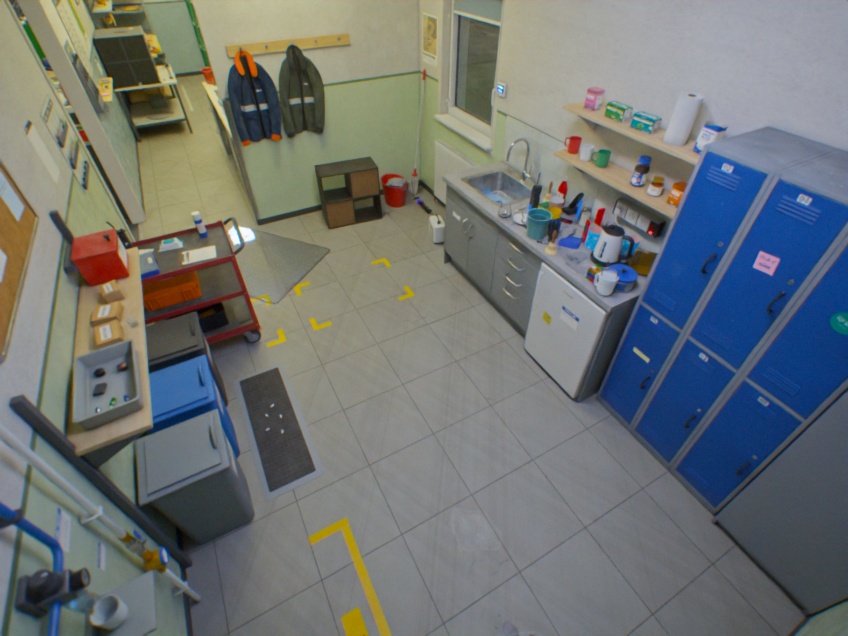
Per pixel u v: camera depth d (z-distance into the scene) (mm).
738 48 1996
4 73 2201
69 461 1512
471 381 3137
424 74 4479
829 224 1539
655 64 2357
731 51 2025
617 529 2380
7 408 1280
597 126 2818
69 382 1717
